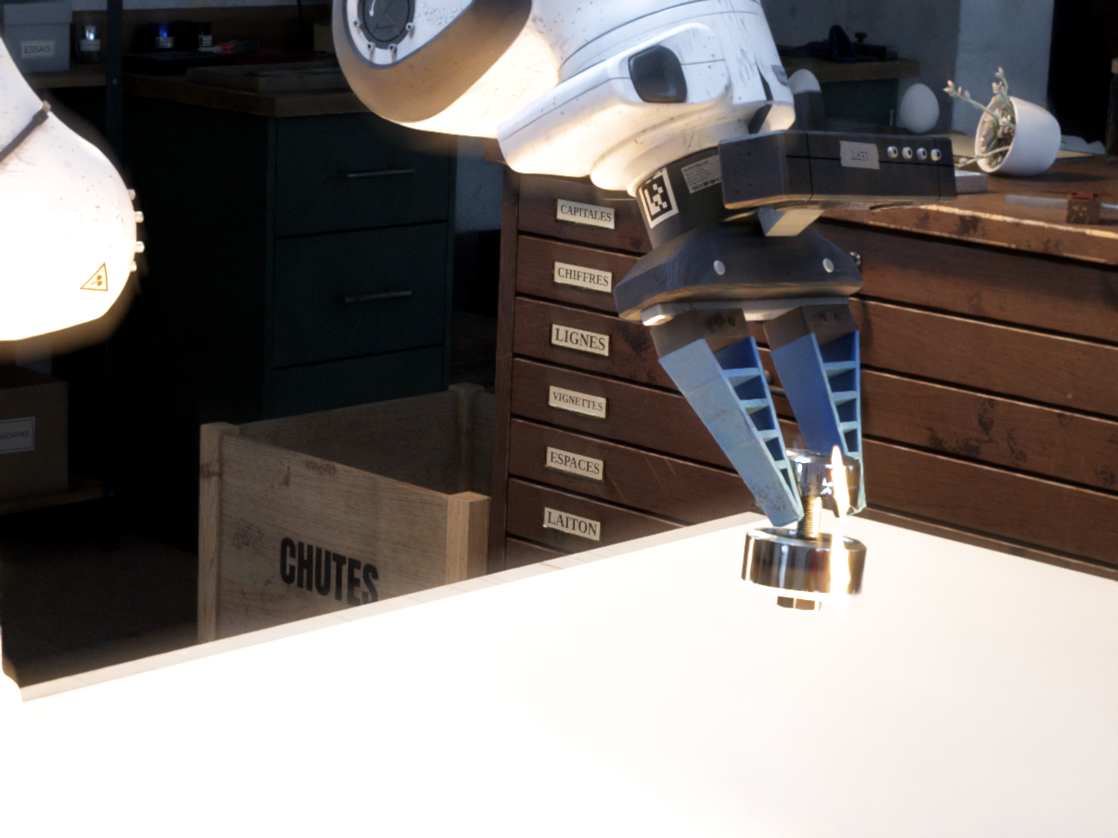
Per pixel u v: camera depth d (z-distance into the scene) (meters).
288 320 4.850
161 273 4.998
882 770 1.689
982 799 1.645
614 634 1.945
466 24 1.127
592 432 2.939
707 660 1.894
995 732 1.768
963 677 1.880
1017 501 2.566
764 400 1.085
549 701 1.793
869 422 2.676
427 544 3.191
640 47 1.067
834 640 1.952
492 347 5.533
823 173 1.049
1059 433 2.524
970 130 6.214
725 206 1.048
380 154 4.936
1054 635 1.987
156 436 5.069
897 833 1.584
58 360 5.253
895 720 1.784
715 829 1.579
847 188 1.061
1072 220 2.486
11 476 4.876
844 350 1.150
